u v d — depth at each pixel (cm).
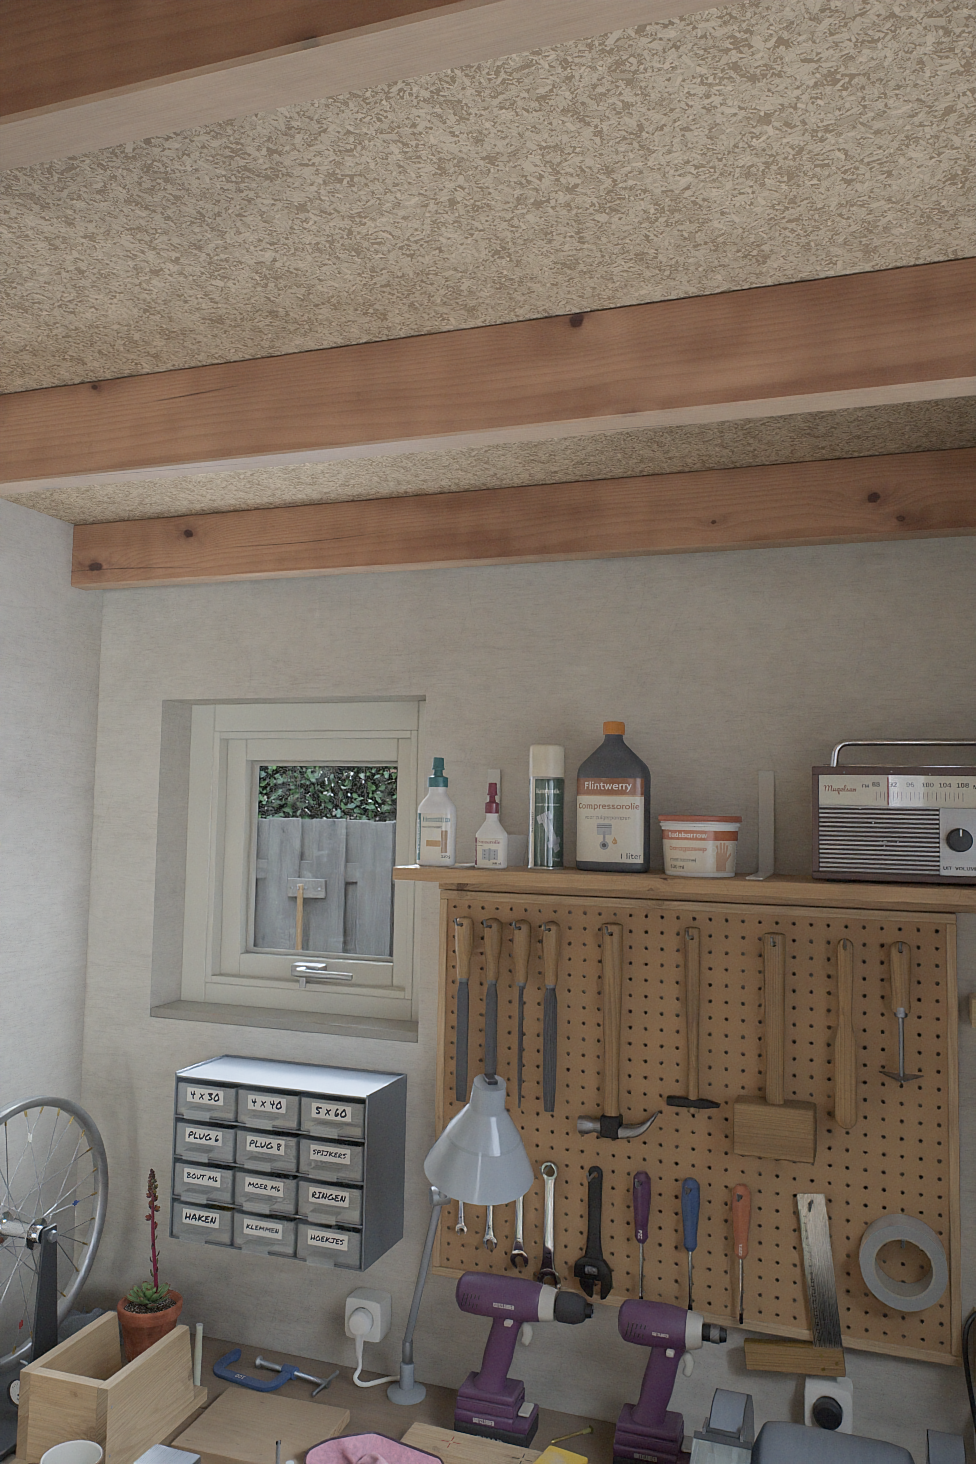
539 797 172.0
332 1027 194.2
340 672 199.0
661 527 171.3
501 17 57.0
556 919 179.2
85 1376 168.5
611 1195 172.8
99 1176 191.2
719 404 111.0
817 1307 160.0
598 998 175.9
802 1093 164.3
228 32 61.2
